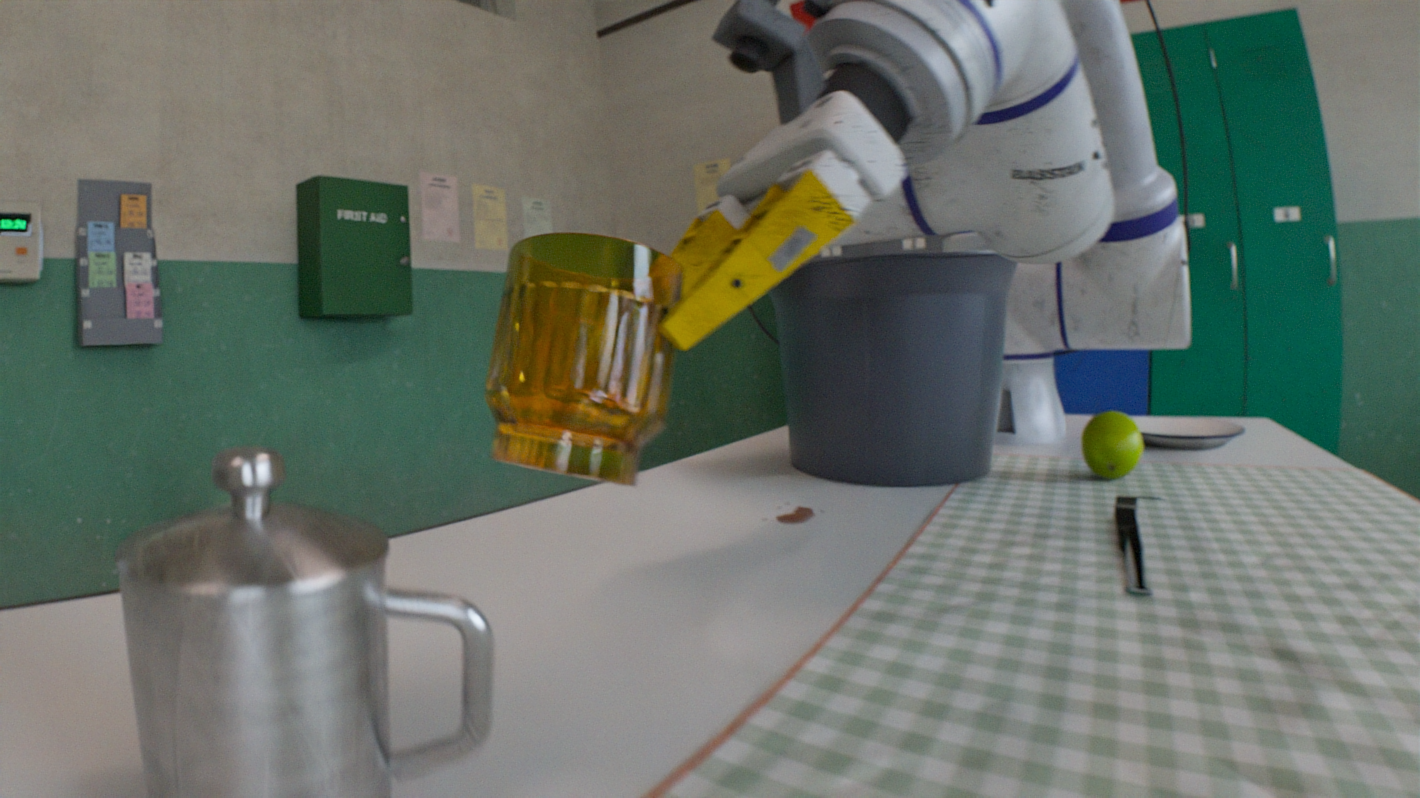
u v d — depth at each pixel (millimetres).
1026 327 631
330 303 2354
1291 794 67
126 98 2133
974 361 500
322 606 170
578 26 3456
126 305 2059
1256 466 327
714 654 292
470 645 192
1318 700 88
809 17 2509
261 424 2390
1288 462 306
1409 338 600
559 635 337
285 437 2441
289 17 2472
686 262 326
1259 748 90
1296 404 805
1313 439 752
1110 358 1335
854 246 2092
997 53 225
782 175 276
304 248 2435
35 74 1965
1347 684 83
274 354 2423
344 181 2393
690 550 451
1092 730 147
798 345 635
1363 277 731
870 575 352
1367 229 708
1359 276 743
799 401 643
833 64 279
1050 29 225
